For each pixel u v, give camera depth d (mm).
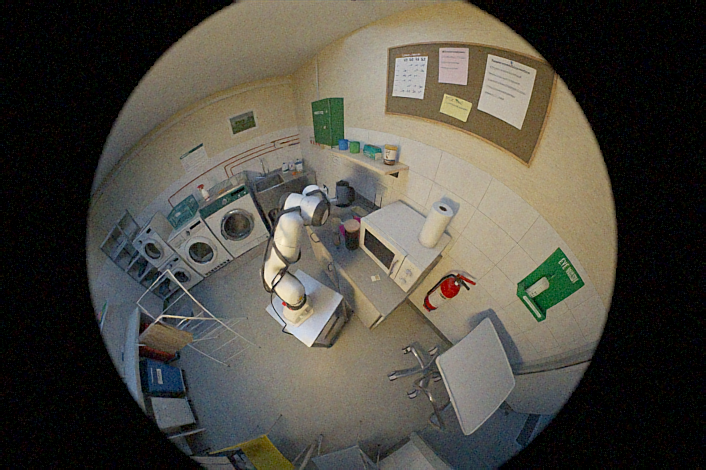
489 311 679
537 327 314
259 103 1175
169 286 1258
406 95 509
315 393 967
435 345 1259
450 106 389
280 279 511
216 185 1446
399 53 324
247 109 1133
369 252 964
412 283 717
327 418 774
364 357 1249
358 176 1300
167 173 788
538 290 299
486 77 159
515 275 466
